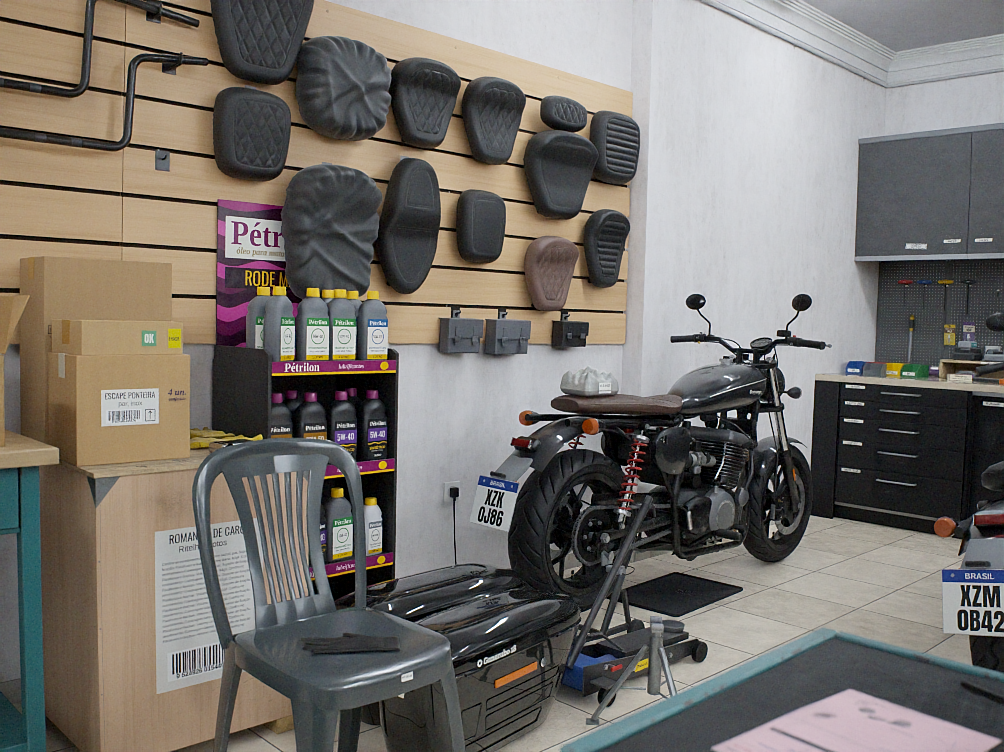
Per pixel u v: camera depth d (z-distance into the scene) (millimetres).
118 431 2280
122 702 2218
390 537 3130
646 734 786
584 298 4272
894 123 6112
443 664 2022
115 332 2276
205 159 2952
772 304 5259
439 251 3654
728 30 4793
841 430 5544
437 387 3723
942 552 4798
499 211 3732
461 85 3678
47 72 2597
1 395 1964
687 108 4580
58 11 2604
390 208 3353
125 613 2212
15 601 2649
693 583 4129
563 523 3504
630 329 4490
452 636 2340
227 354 2935
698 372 4057
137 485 2216
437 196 3456
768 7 5012
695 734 788
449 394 3769
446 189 3682
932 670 943
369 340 3042
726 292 4920
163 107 2843
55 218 2642
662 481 3787
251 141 2943
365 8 3366
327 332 2928
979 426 5015
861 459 5457
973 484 5045
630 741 772
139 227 2817
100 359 2240
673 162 4525
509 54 3882
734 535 3721
